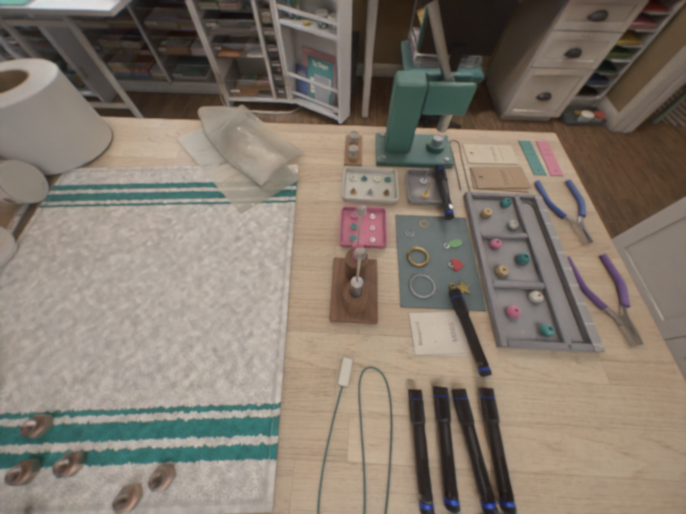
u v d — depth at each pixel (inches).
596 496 9.47
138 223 14.96
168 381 11.03
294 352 11.81
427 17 45.41
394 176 16.95
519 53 68.03
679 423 10.56
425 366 11.55
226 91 73.96
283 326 12.20
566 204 16.06
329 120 76.63
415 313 12.64
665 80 62.67
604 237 14.91
